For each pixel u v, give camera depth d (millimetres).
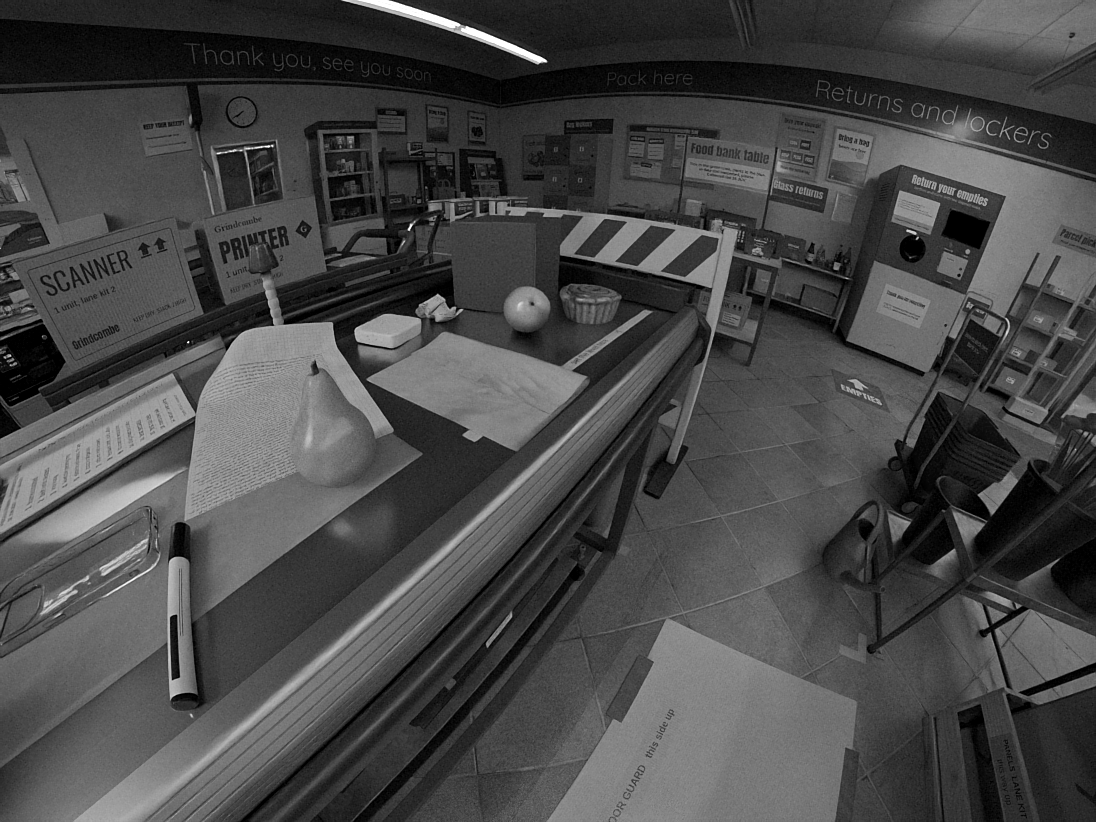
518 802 552
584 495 305
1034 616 665
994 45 1100
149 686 110
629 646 893
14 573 127
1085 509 330
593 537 1065
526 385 391
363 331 474
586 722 718
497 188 5165
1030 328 1985
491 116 4546
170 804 67
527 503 254
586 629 941
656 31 2761
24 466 211
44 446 243
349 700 143
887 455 1568
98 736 81
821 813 444
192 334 504
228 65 1789
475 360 437
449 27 2394
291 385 388
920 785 422
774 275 1999
